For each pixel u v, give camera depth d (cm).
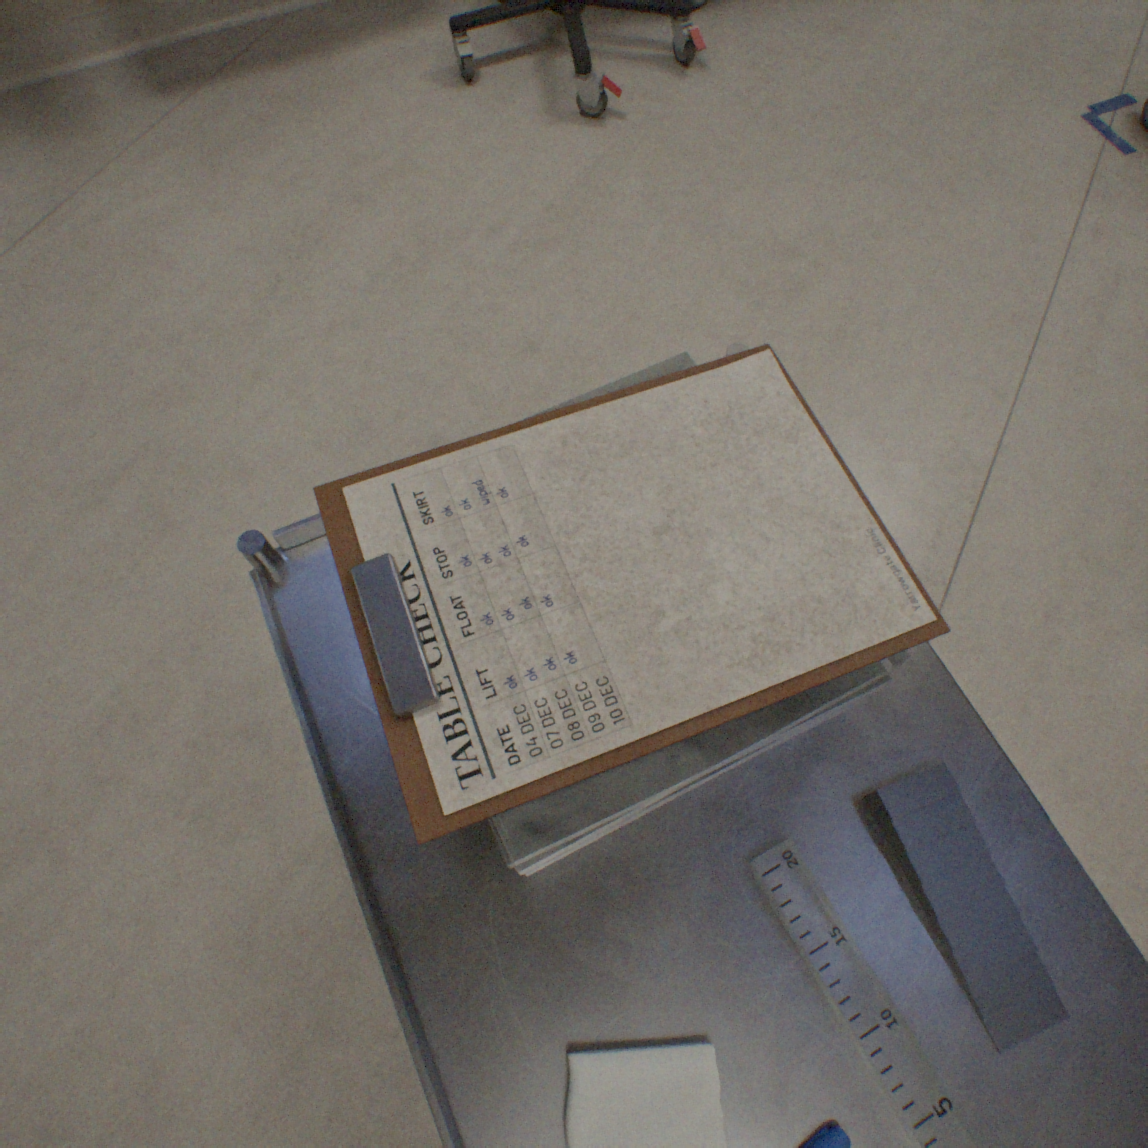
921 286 155.1
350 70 183.3
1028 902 46.7
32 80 181.8
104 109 177.2
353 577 43.6
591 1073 41.5
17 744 114.8
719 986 44.7
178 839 109.4
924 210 164.4
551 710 40.9
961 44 190.2
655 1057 42.0
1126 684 120.1
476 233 160.2
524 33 190.0
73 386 143.1
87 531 130.2
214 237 159.5
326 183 166.5
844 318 151.2
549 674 41.8
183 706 117.6
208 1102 96.0
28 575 126.6
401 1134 94.8
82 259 156.8
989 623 124.3
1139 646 122.8
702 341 148.4
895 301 153.3
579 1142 40.2
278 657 50.7
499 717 40.8
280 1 192.5
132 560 127.9
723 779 49.8
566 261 157.0
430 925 46.0
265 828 110.2
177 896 106.2
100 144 171.9
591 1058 42.0
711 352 147.3
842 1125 41.8
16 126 174.8
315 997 101.2
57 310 150.9
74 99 178.8
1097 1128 41.7
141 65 184.3
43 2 171.3
